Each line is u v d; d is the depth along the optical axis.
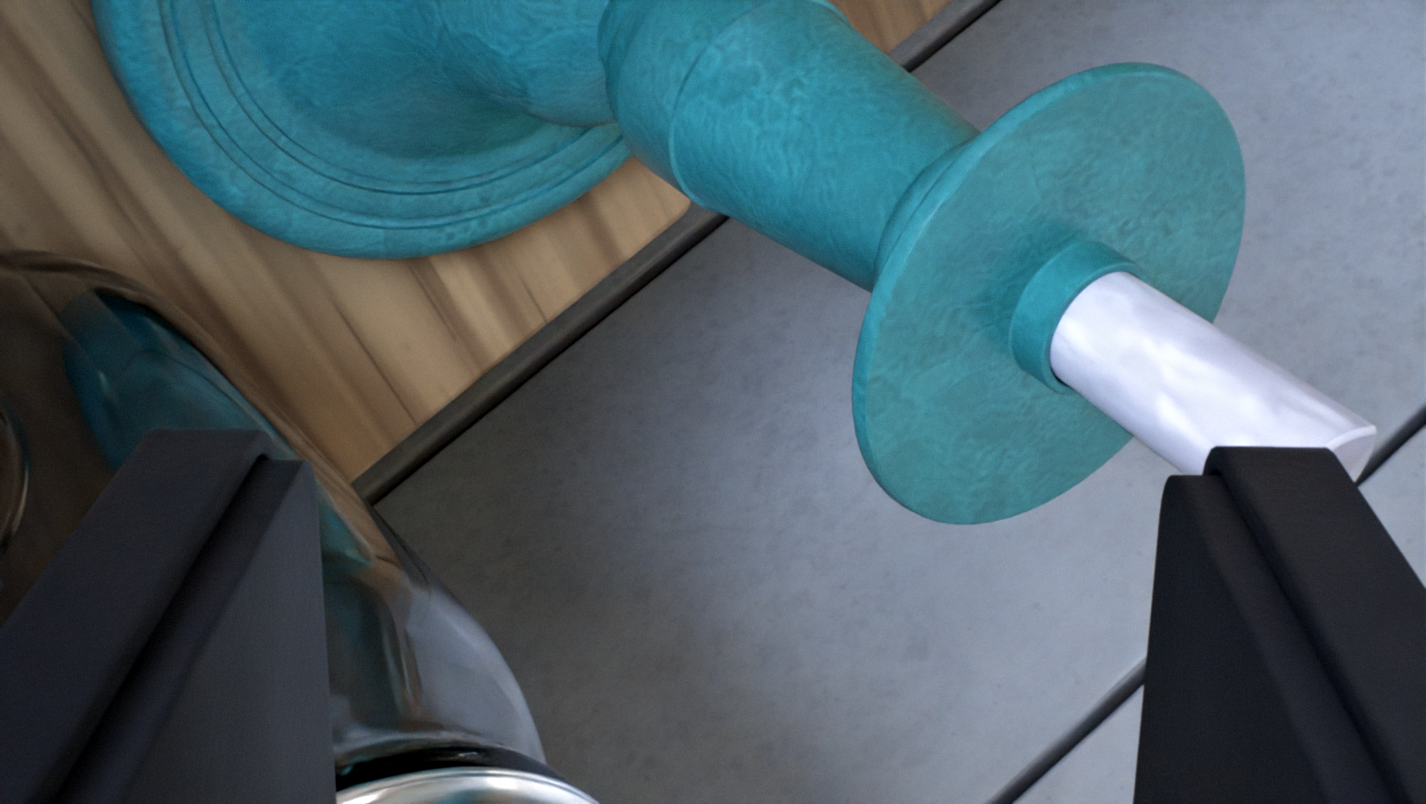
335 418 0.324
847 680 0.479
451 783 0.194
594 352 0.566
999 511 0.221
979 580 0.484
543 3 0.251
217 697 0.081
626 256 0.342
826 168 0.220
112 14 0.261
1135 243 0.211
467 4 0.256
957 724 0.463
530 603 0.521
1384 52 0.542
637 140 0.242
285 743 0.094
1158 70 0.201
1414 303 0.491
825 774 0.466
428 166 0.298
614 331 0.568
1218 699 0.086
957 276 0.198
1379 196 0.514
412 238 0.303
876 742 0.467
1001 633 0.473
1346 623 0.079
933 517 0.215
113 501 0.089
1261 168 0.531
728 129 0.229
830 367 0.536
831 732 0.472
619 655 0.503
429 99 0.278
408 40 0.267
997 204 0.196
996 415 0.212
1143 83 0.200
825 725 0.473
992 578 0.483
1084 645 0.465
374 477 0.562
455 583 0.532
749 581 0.504
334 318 0.314
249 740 0.087
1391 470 0.466
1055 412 0.218
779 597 0.498
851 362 0.535
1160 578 0.099
